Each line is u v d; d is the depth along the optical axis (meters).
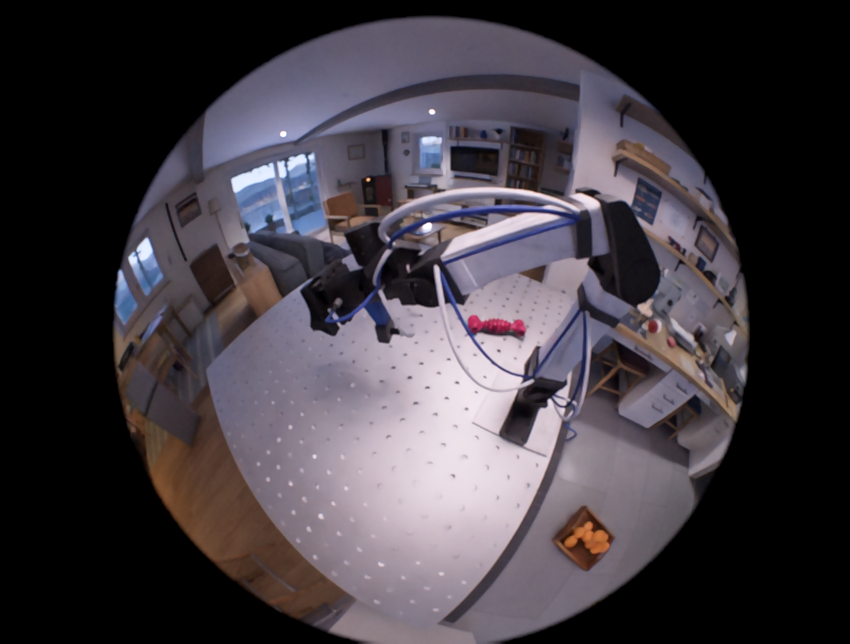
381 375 0.504
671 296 0.558
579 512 0.635
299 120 1.151
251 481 0.261
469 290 0.227
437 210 3.514
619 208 0.095
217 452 0.766
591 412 1.126
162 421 0.418
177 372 1.143
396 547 0.232
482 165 2.740
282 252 1.141
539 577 0.391
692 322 0.640
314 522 0.238
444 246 0.224
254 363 0.505
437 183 3.515
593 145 0.571
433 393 0.472
